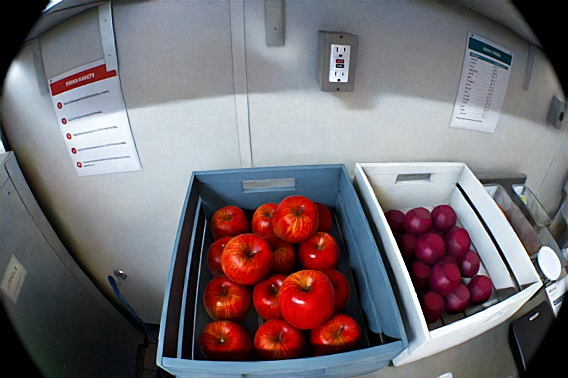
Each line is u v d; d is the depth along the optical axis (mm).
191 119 520
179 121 520
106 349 765
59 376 434
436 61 460
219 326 343
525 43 386
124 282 893
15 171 432
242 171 509
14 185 430
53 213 643
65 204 625
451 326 266
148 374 1013
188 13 380
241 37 422
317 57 456
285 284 337
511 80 469
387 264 394
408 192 577
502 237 406
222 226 488
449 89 502
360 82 495
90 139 509
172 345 289
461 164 539
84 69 402
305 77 485
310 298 314
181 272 377
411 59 460
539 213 521
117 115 485
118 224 692
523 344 289
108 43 379
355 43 397
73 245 745
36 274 489
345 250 532
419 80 491
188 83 470
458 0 320
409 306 314
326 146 589
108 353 769
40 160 517
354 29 423
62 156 524
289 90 500
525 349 279
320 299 315
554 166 685
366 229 401
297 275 347
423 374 323
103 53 393
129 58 415
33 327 409
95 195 617
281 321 351
